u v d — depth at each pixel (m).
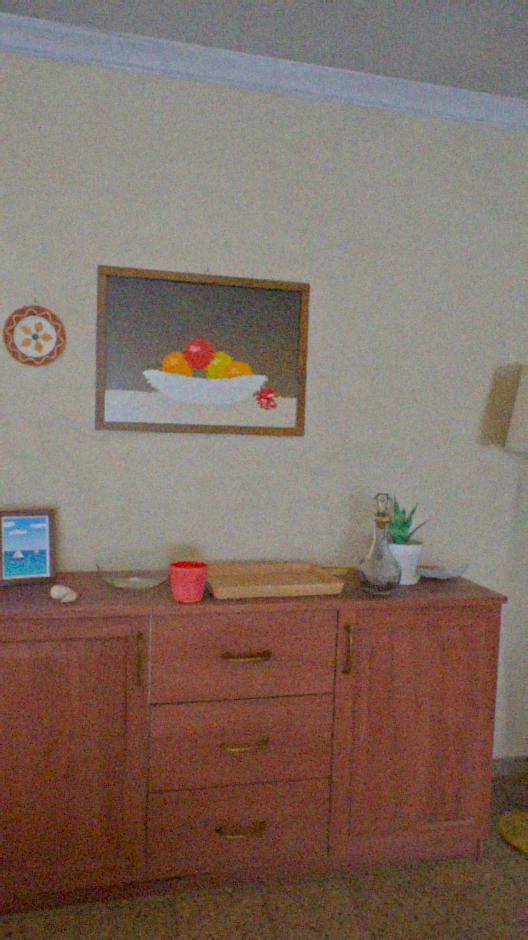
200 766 1.755
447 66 2.036
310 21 1.834
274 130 2.106
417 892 1.833
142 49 1.961
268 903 1.771
